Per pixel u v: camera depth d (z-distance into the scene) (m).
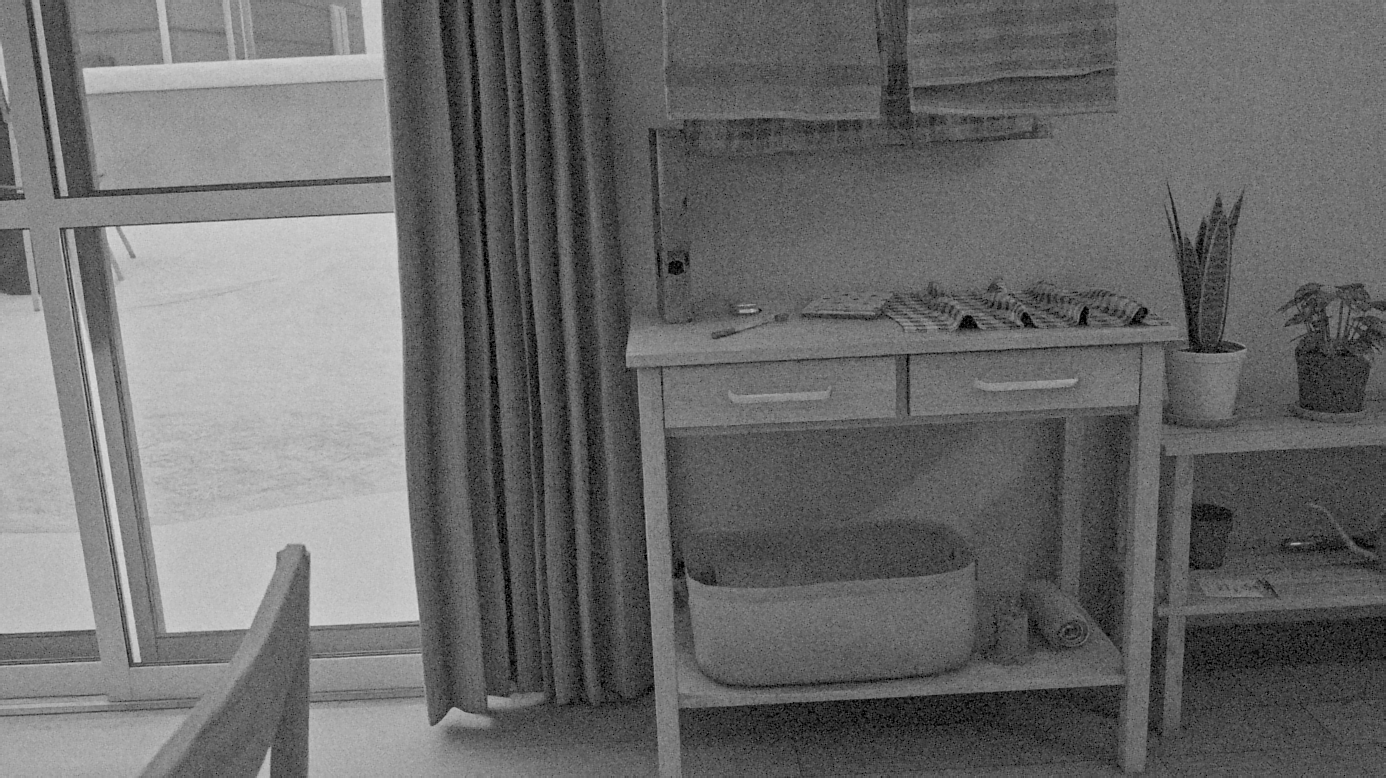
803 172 2.241
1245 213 2.277
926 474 2.376
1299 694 2.295
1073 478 2.320
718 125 2.115
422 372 2.172
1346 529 2.423
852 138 2.134
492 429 2.317
